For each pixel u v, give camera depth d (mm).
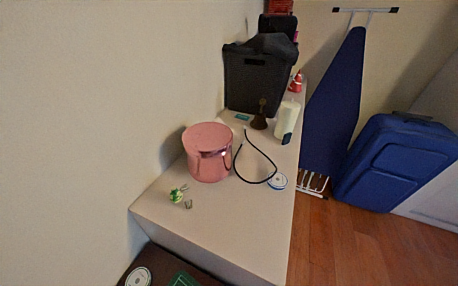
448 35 1004
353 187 1111
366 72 1261
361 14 1097
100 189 363
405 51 1115
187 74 544
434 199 1051
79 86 279
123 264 495
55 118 261
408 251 1017
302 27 1257
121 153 389
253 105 837
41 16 220
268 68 701
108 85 322
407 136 835
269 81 732
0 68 200
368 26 1073
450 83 995
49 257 304
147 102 421
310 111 1214
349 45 1085
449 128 926
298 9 1206
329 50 1272
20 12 203
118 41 318
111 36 304
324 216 1189
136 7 333
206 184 516
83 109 293
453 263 970
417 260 979
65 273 339
